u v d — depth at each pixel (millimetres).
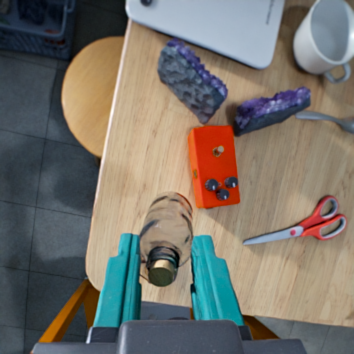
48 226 1158
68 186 1137
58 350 75
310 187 400
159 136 338
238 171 371
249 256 406
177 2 286
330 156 395
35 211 1131
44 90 1023
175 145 345
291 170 387
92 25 998
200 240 141
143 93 321
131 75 312
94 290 1053
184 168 354
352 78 372
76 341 1313
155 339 57
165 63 276
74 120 539
